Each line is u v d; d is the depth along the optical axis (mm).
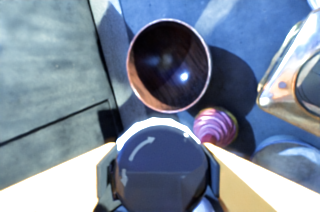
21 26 248
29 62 252
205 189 79
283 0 223
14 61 237
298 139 238
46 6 281
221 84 281
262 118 268
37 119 253
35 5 267
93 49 352
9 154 230
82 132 323
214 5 258
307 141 250
